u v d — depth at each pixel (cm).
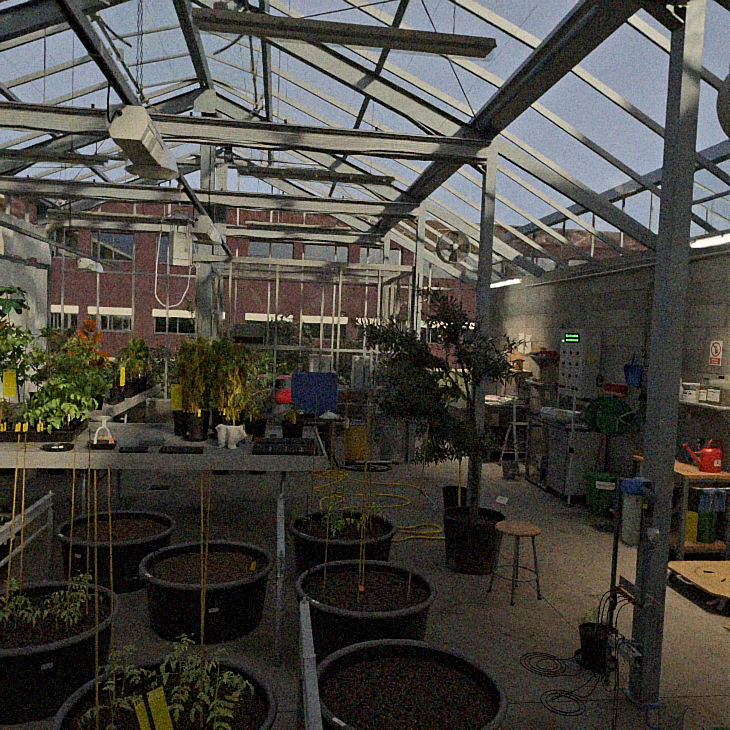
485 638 395.8
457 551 502.3
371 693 276.2
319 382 862.0
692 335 589.2
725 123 329.7
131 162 319.8
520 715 316.4
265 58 675.6
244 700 264.8
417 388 438.5
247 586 380.3
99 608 345.1
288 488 749.4
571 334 782.7
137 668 278.1
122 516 504.5
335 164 889.6
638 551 335.3
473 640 392.6
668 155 320.2
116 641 373.9
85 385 610.2
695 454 579.7
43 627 320.4
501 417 1074.8
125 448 537.9
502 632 404.8
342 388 1180.7
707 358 567.6
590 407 697.1
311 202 866.9
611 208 627.9
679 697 338.2
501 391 1085.0
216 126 557.2
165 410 1173.9
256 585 387.7
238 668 280.3
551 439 764.4
